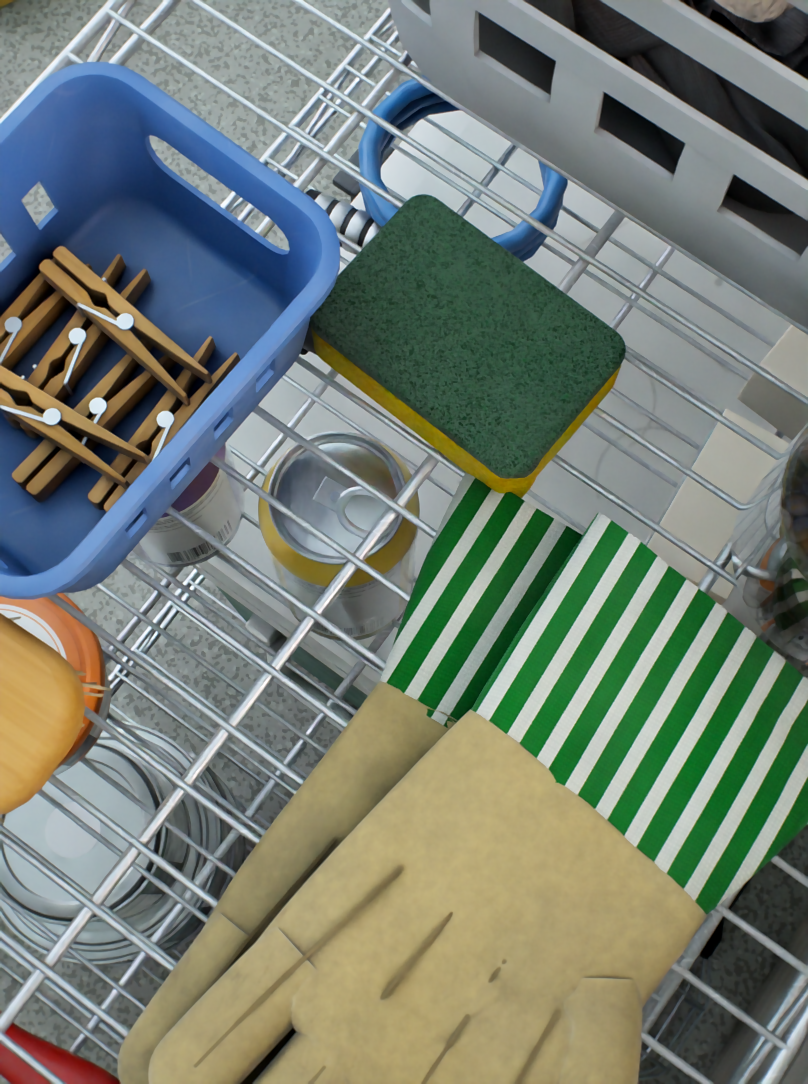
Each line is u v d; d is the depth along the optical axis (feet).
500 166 2.575
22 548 1.620
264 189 1.515
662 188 1.618
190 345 1.690
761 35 1.510
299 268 1.604
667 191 1.617
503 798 1.485
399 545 1.877
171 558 2.254
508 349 1.592
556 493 2.651
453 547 1.619
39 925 2.210
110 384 1.637
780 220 1.745
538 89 1.617
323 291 1.477
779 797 1.496
